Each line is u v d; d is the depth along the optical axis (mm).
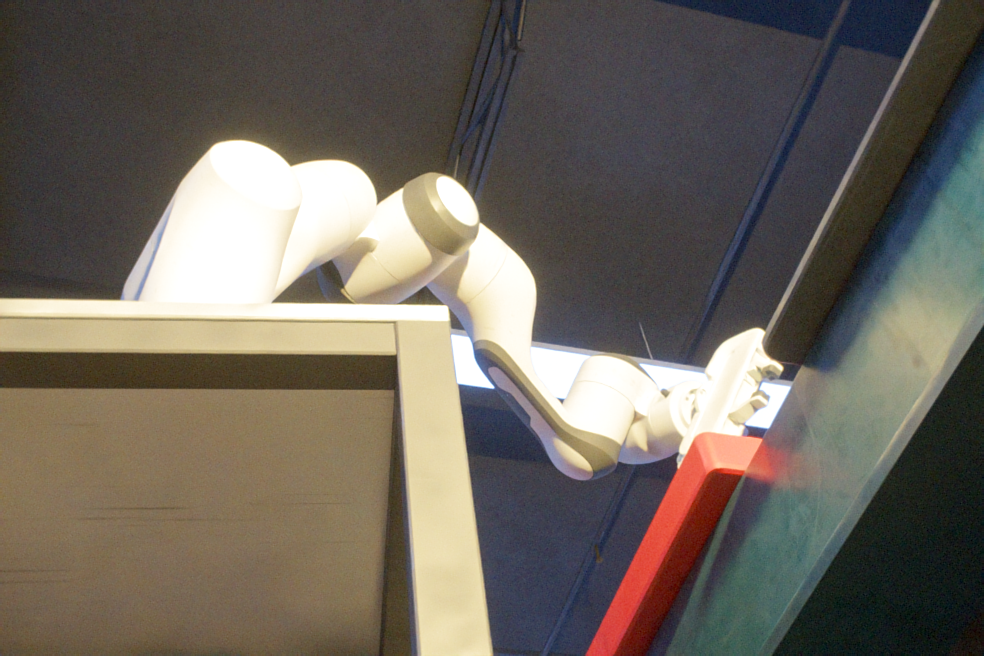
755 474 849
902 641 624
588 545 6051
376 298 1381
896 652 630
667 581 942
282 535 854
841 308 770
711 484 878
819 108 4650
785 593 784
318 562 875
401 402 682
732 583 858
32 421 766
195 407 773
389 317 745
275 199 1039
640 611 962
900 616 611
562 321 5159
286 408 781
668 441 1555
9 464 787
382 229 1340
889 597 600
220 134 4453
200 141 4459
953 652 855
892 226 726
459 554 590
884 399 707
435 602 564
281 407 780
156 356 703
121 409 767
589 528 5977
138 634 904
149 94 4336
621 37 4382
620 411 1556
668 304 5160
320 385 729
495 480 5714
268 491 826
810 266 763
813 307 785
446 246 1331
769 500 824
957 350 508
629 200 4803
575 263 4977
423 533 599
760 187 4224
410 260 1340
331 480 825
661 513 939
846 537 569
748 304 5221
